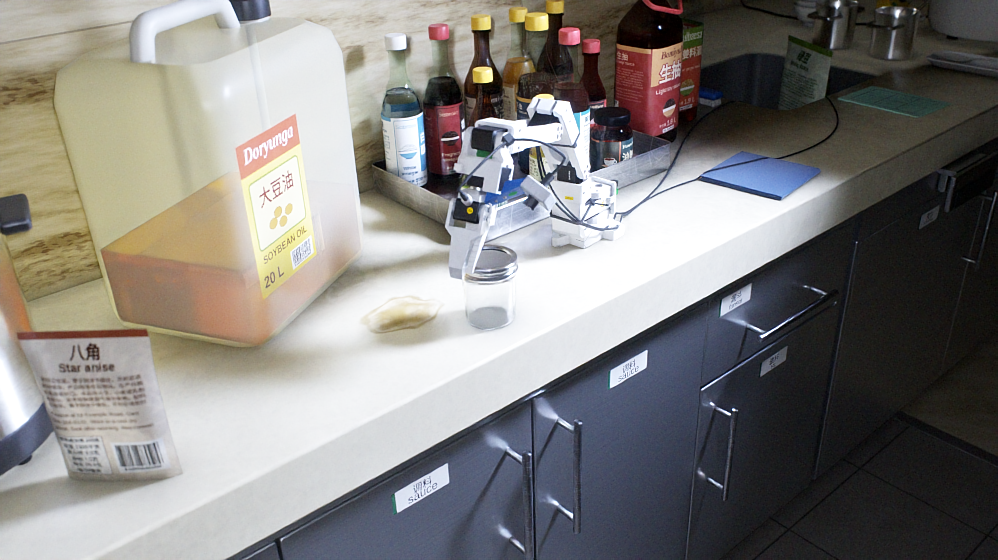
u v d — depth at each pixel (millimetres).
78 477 865
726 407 1531
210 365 1042
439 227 1365
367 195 1488
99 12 1136
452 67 1542
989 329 2395
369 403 965
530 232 1338
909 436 2206
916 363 2100
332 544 1006
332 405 964
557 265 1239
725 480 1539
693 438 1491
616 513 1407
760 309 1489
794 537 1918
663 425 1409
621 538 1446
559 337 1110
